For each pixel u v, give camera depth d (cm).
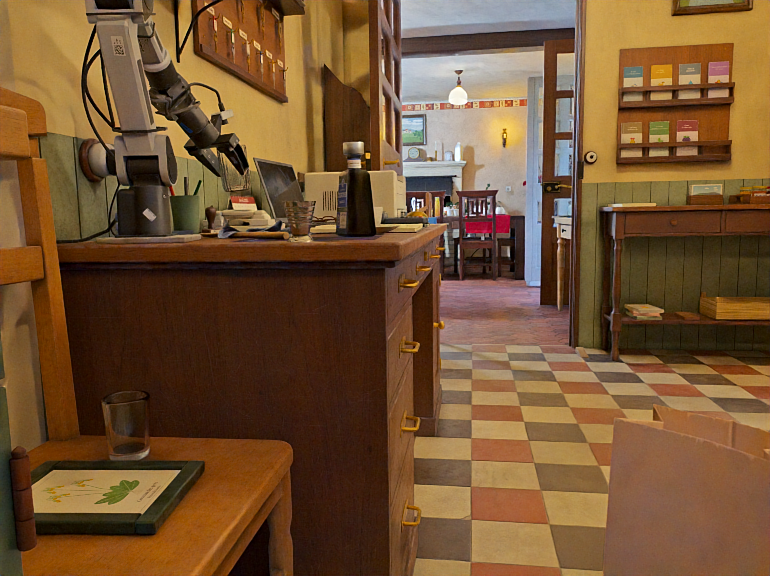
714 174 342.3
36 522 67.7
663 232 319.9
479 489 181.1
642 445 108.6
